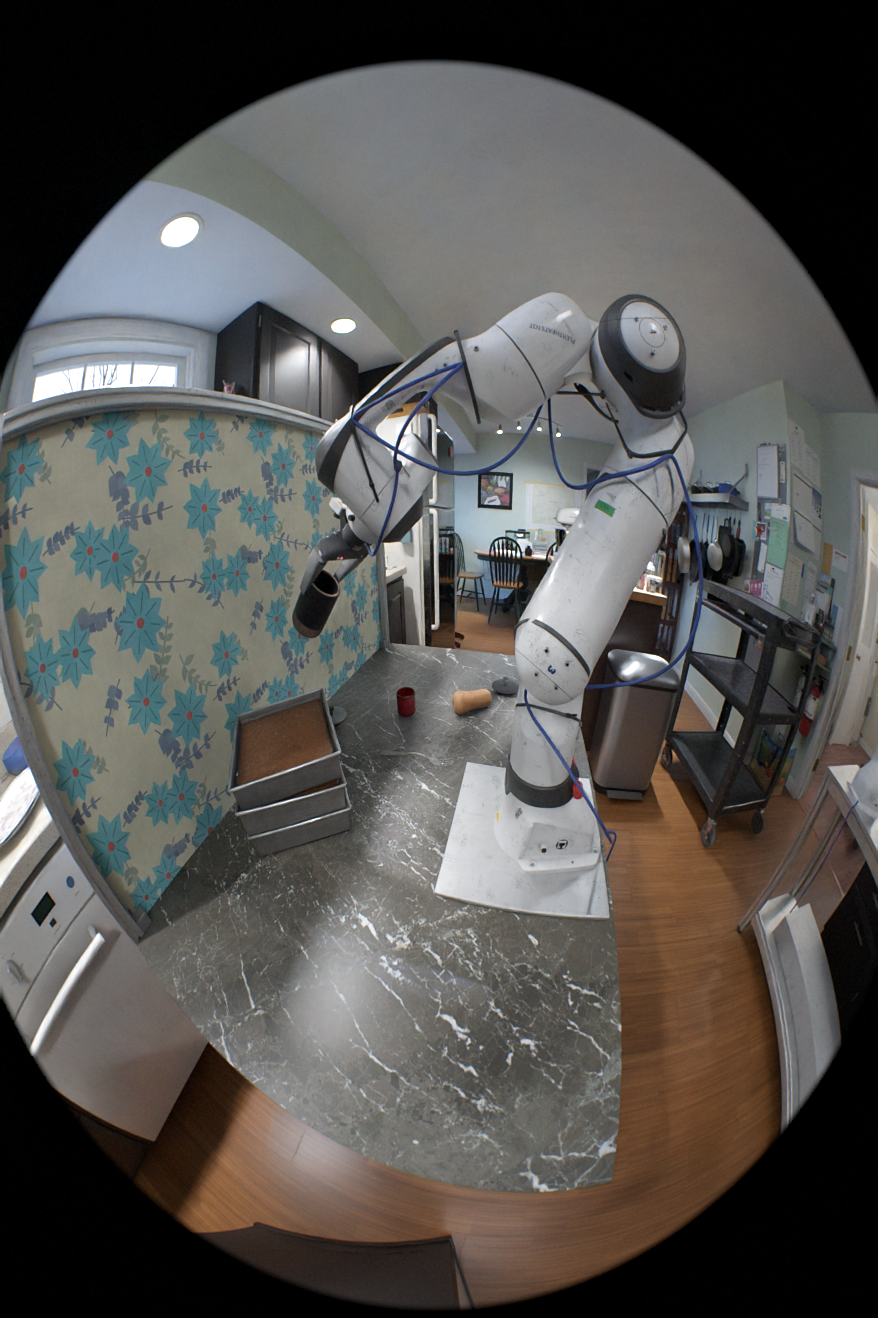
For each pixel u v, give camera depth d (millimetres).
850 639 555
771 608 881
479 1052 264
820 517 669
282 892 451
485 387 281
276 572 707
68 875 218
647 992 682
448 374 262
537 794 452
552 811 462
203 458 423
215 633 539
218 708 562
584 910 405
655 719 1313
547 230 580
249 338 750
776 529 1000
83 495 194
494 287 1085
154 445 305
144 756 376
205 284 428
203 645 510
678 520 2330
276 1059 229
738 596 942
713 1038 402
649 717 1321
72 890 219
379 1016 305
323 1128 167
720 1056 326
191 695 488
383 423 1673
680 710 2190
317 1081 219
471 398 297
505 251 782
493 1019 299
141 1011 295
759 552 1242
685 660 1447
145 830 365
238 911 403
